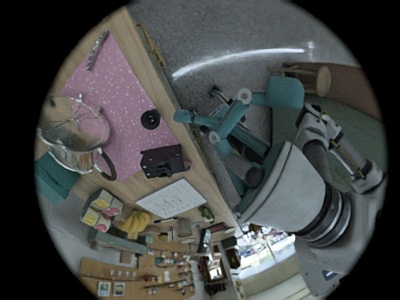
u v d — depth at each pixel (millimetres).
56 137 72
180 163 242
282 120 1090
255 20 539
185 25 522
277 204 58
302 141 207
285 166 62
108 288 610
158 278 1587
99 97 144
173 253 2640
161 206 408
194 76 853
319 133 190
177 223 560
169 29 516
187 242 869
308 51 755
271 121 1376
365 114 337
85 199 287
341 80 427
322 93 581
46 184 97
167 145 268
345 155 167
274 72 946
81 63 83
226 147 109
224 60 806
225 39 669
